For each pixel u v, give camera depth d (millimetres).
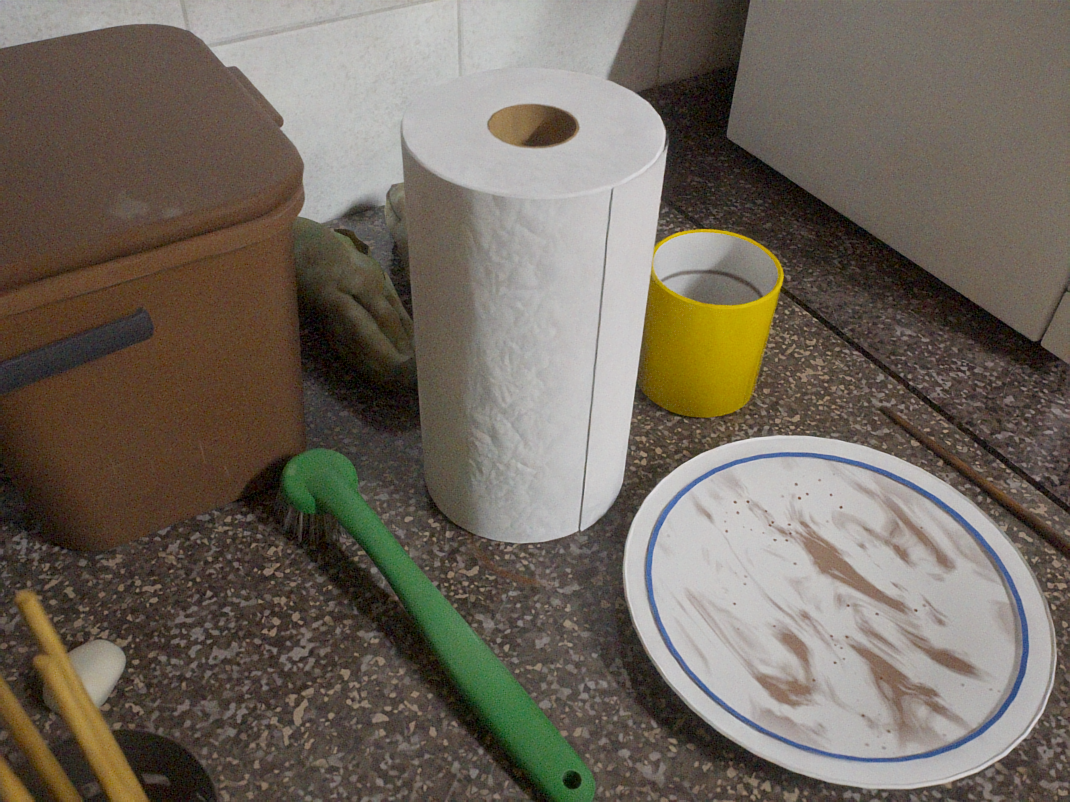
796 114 799
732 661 499
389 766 465
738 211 820
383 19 719
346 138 762
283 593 533
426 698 491
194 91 517
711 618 519
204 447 535
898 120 716
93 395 474
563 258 430
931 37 669
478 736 477
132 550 551
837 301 735
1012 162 650
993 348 700
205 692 490
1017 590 525
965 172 683
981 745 459
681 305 582
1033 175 640
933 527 561
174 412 508
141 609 524
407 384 639
